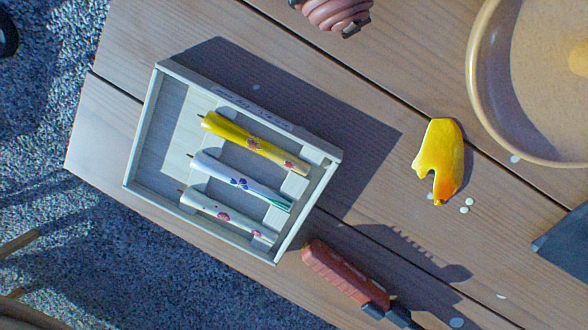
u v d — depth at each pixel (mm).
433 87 277
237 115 310
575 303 334
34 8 1165
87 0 1120
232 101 294
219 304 1597
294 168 310
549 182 290
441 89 276
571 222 289
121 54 315
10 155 1463
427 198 318
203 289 1569
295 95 301
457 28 256
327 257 341
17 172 1502
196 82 293
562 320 345
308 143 295
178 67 301
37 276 1786
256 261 388
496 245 324
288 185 324
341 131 306
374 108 292
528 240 316
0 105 1382
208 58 301
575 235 293
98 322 1871
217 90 297
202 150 334
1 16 1164
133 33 305
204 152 335
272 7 274
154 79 297
